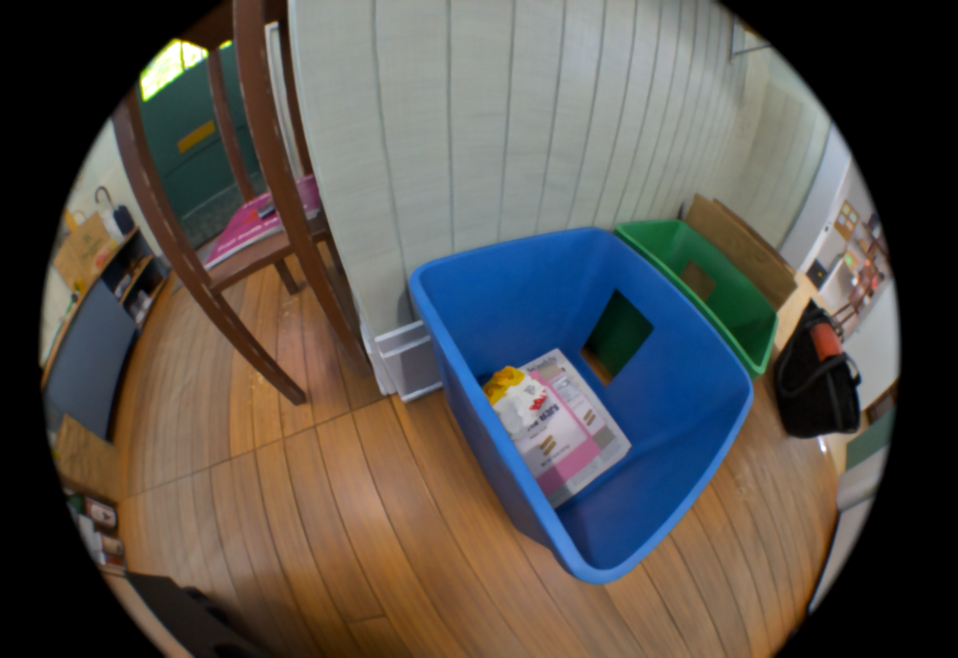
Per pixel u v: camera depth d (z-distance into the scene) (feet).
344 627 0.755
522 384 1.296
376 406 1.560
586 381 1.657
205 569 0.699
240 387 1.572
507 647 0.744
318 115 0.407
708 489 1.156
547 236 1.025
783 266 0.866
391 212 0.758
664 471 0.725
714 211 1.158
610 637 0.700
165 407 1.358
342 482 1.275
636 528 0.487
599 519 0.741
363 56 0.320
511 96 0.564
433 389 1.587
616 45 0.395
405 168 0.657
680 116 0.732
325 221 0.907
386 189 0.685
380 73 0.383
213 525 0.929
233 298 2.189
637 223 1.221
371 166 0.603
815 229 0.741
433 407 1.570
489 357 1.514
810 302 1.121
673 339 0.959
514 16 0.304
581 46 0.412
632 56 0.435
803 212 0.817
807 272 4.433
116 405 1.174
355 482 1.282
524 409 1.214
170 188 1.980
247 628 0.540
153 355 1.700
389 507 1.218
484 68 0.458
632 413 1.333
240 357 1.735
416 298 0.794
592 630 0.755
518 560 1.064
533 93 0.569
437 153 0.659
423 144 0.616
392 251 0.875
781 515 0.802
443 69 0.432
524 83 0.530
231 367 1.680
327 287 1.048
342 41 0.257
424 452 1.410
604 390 1.518
